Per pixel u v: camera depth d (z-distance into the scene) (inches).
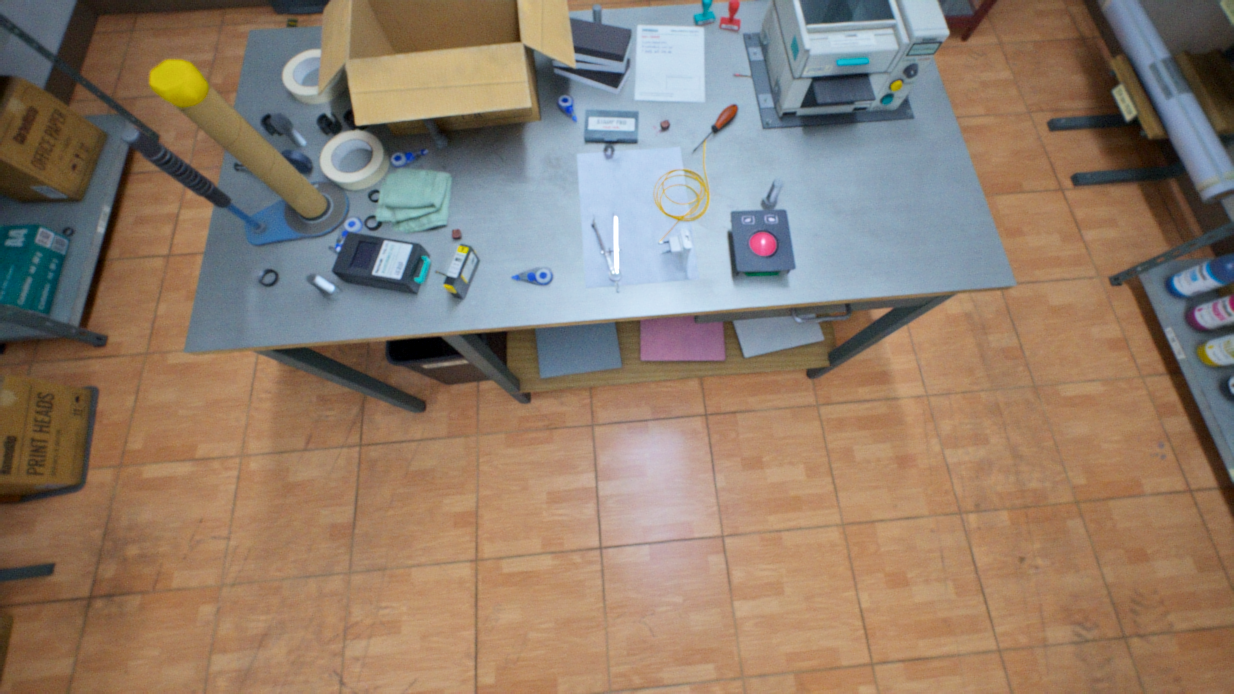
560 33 34.24
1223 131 64.96
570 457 62.61
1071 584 58.43
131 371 65.70
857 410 64.80
